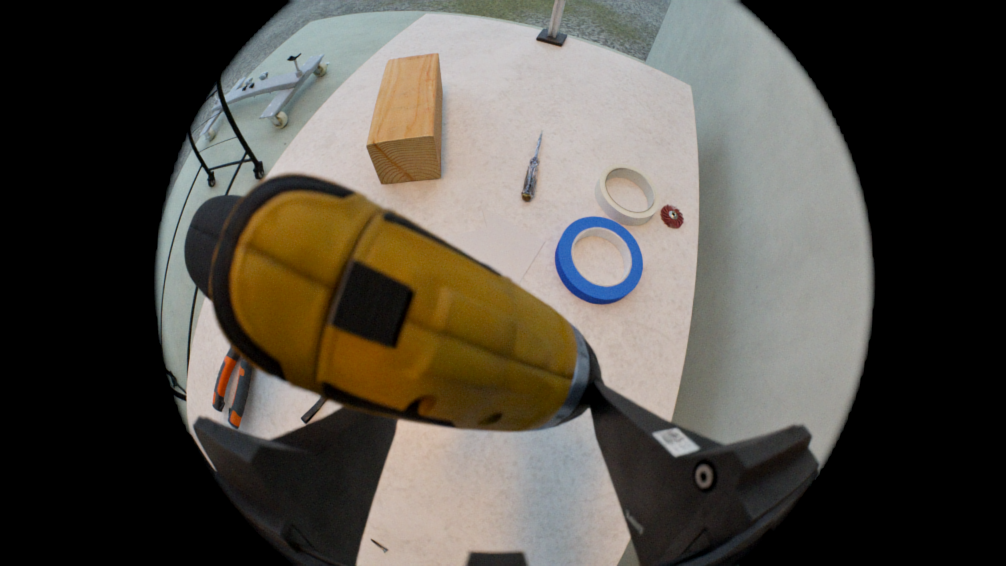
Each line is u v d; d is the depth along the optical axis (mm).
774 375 322
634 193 484
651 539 67
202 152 1345
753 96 491
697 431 447
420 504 311
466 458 338
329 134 473
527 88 547
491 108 518
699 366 523
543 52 602
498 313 76
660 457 71
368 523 292
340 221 51
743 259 481
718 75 685
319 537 51
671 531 59
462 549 295
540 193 464
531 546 304
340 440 72
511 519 316
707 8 733
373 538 284
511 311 81
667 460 68
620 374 388
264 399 324
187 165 1302
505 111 518
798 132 335
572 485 337
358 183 443
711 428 415
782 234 379
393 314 55
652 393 383
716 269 568
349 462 75
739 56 541
